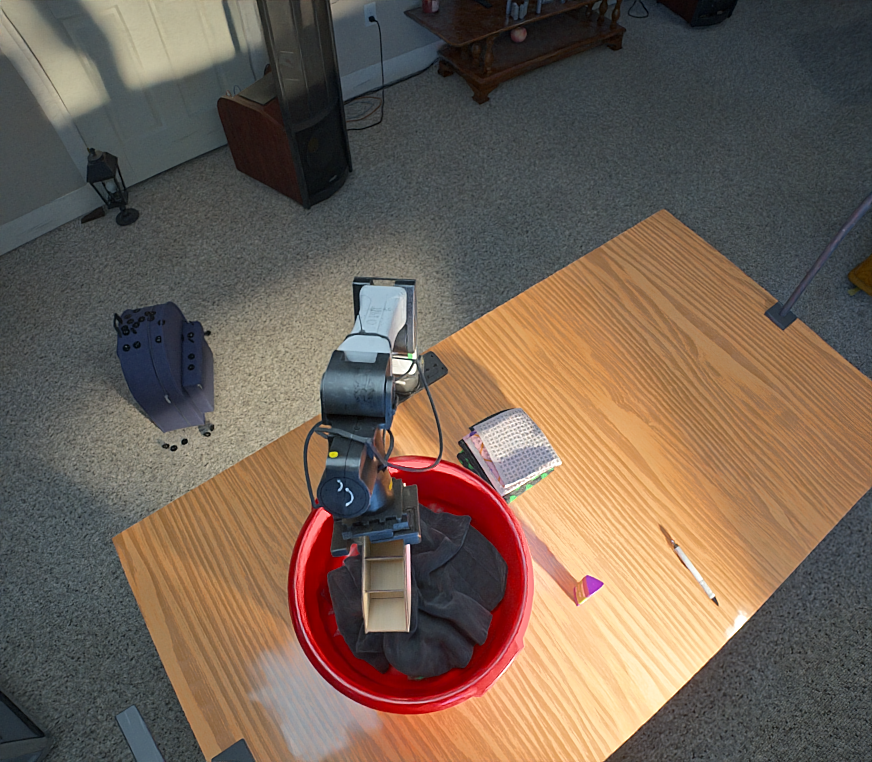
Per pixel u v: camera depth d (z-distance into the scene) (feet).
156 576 3.344
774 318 4.215
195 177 9.039
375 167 9.064
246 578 3.331
